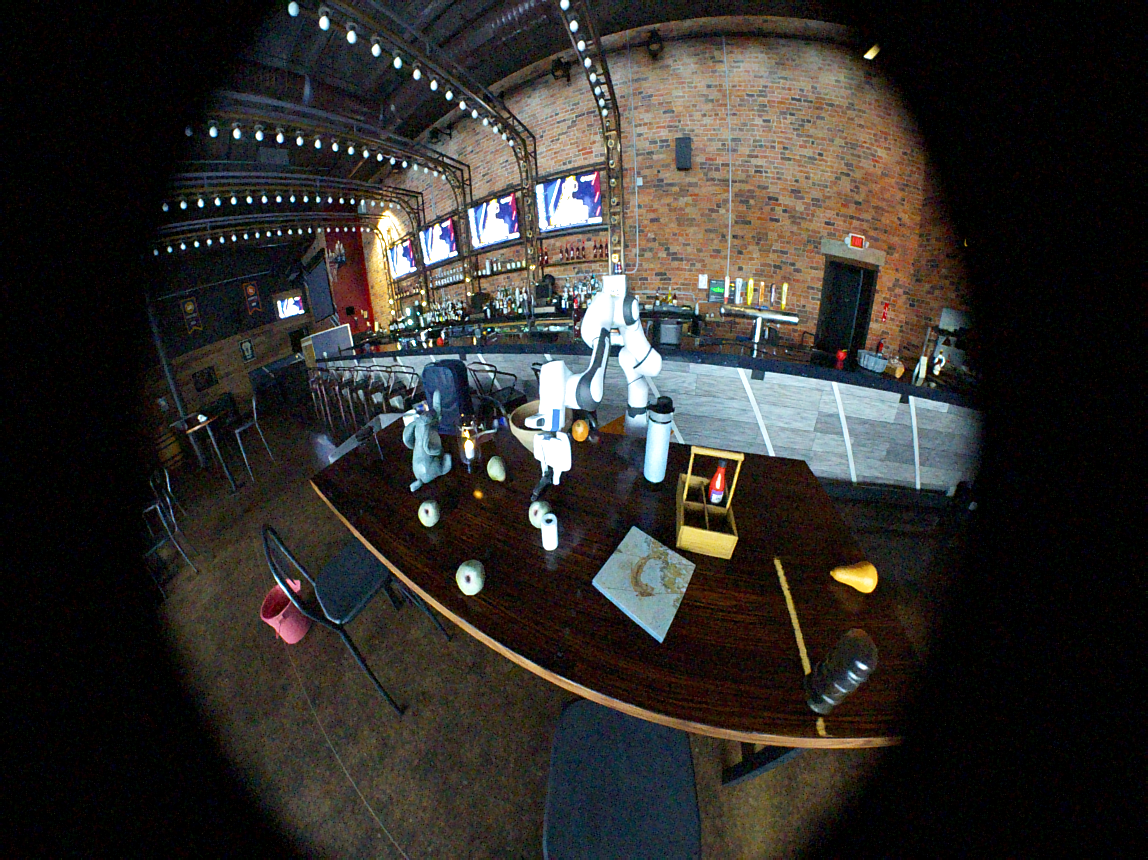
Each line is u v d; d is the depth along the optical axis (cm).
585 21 264.7
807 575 43.7
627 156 368.4
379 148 293.0
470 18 231.7
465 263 581.2
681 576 52.1
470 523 74.9
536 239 464.0
